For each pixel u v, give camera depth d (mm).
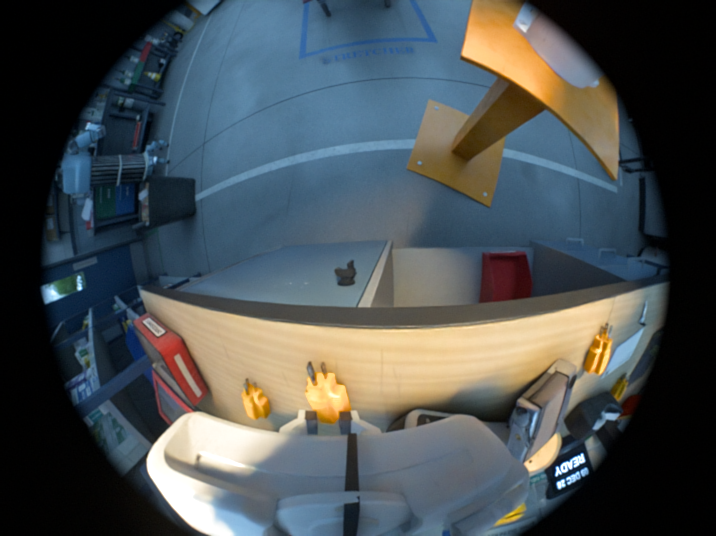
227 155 1042
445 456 63
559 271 477
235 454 53
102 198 635
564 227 699
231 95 903
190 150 1099
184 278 1253
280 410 220
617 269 191
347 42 664
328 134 900
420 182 880
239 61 788
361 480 53
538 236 778
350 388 174
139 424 209
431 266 816
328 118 872
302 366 179
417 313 162
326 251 728
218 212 1165
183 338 245
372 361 159
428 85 700
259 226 1116
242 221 1135
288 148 959
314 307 190
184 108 999
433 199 888
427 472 54
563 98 82
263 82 844
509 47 80
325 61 744
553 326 114
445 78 655
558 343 115
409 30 546
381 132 847
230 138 1005
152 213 769
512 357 132
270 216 1084
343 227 1016
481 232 871
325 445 80
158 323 252
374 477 55
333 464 64
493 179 771
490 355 136
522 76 97
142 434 167
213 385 264
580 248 476
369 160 901
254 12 532
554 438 84
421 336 144
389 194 928
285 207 1052
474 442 66
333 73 771
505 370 136
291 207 1045
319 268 509
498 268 743
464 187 824
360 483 51
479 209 844
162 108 1051
